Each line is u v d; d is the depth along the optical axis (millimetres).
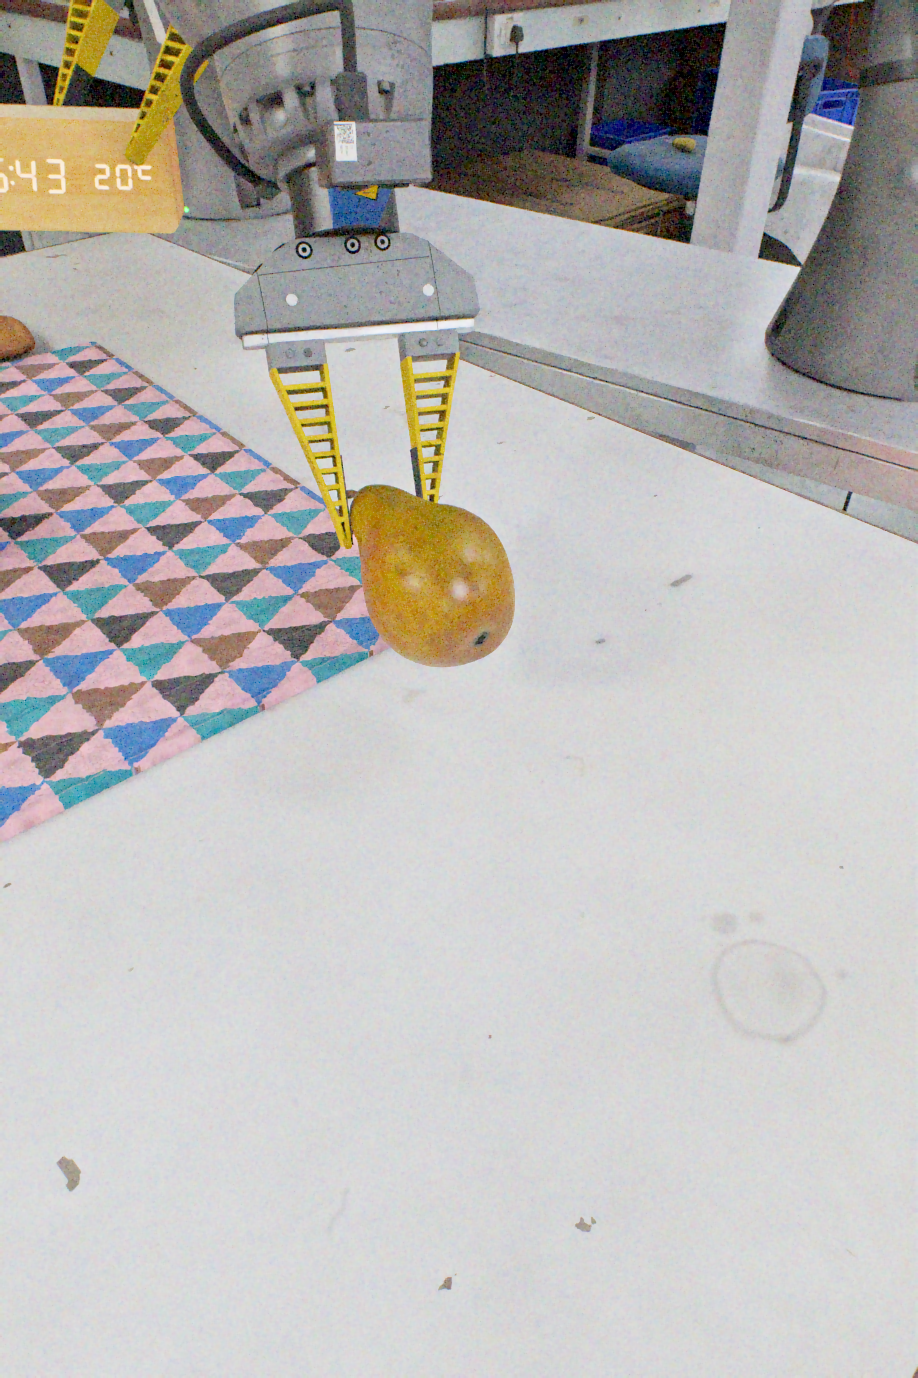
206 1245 328
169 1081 371
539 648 576
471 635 440
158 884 441
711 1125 362
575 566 642
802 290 971
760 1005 400
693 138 2877
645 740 518
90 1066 375
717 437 933
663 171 2652
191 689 536
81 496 690
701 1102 369
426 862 453
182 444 752
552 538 667
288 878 445
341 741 513
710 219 1823
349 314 483
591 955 417
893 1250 331
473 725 524
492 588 434
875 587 630
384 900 436
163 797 481
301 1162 349
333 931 423
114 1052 379
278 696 533
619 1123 362
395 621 439
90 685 536
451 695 542
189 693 533
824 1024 394
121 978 404
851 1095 372
